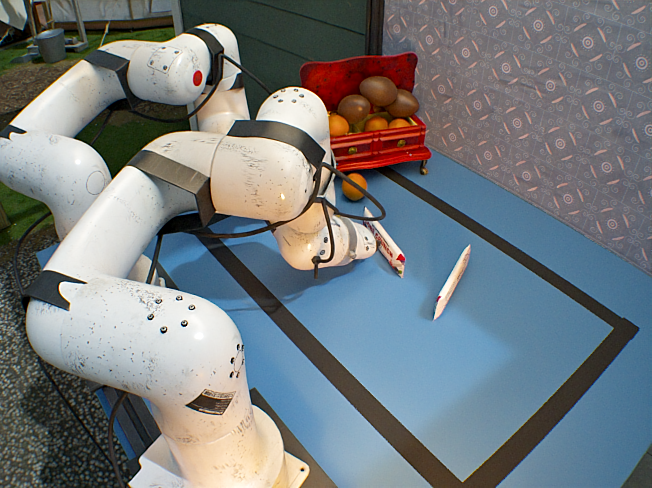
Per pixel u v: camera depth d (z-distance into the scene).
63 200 0.493
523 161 0.919
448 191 0.980
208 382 0.311
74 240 0.367
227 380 0.323
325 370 0.664
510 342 0.690
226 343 0.317
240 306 0.757
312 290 0.780
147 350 0.304
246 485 0.423
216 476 0.397
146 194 0.435
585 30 0.704
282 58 1.651
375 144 0.964
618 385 0.621
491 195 0.968
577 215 0.865
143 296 0.326
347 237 0.712
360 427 0.597
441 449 0.570
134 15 4.643
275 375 0.660
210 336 0.310
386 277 0.799
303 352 0.688
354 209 0.939
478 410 0.608
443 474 0.545
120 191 0.414
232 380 0.329
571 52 0.741
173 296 0.329
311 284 0.790
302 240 0.665
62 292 0.329
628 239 0.793
